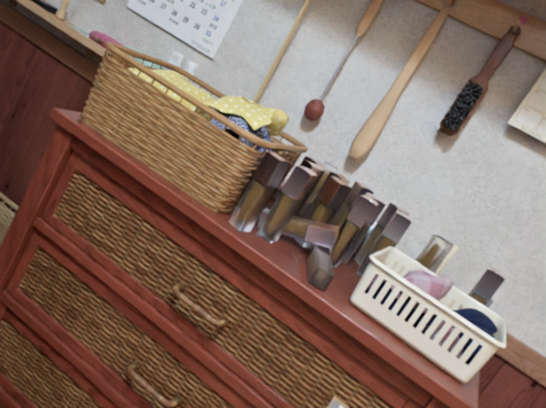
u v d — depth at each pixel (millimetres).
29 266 1078
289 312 873
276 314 881
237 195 938
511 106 1156
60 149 1010
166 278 962
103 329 1023
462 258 1205
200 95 1013
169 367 972
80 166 1016
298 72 1327
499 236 1176
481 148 1181
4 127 1678
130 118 965
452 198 1207
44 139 1623
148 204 965
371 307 845
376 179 1267
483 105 1176
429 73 1214
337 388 855
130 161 943
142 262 984
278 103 1350
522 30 1128
